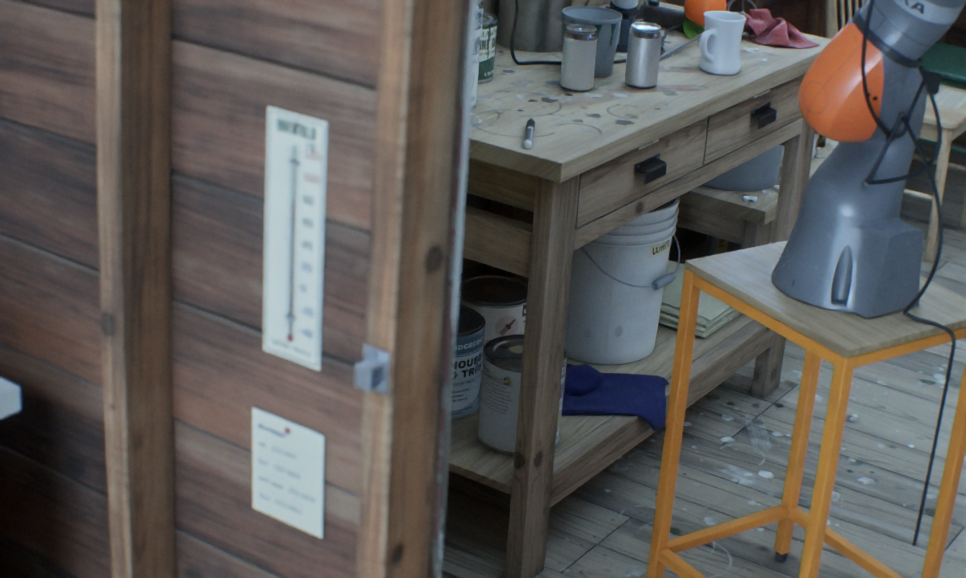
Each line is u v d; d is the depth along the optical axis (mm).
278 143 1892
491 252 3154
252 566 2132
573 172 2984
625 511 3638
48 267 2184
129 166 1938
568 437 3464
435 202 1757
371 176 1831
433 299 1805
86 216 2115
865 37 2574
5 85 2132
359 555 1884
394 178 1697
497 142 3022
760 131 3720
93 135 2063
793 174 3971
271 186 1917
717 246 4745
